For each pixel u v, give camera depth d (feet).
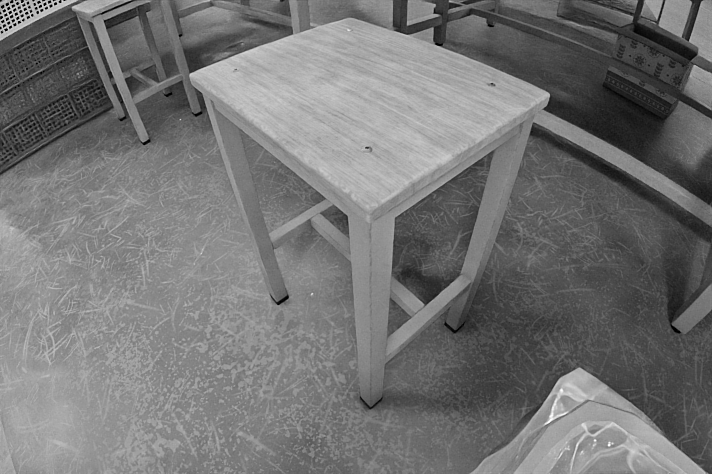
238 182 1.605
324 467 1.704
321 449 1.764
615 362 1.934
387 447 1.758
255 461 1.726
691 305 1.818
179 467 1.692
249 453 1.753
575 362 1.968
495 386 1.927
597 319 2.134
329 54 1.288
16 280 2.532
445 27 4.767
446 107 1.010
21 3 2.798
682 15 8.135
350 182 0.815
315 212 2.112
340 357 2.098
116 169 3.410
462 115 0.981
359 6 6.385
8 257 2.707
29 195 3.274
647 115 3.768
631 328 2.065
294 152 0.905
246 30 5.817
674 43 3.532
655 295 2.201
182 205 2.991
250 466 1.709
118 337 2.203
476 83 1.108
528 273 2.402
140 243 2.736
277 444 1.785
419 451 1.734
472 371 1.996
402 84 1.107
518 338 2.104
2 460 1.581
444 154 0.869
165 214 2.933
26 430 1.742
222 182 3.151
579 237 2.580
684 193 2.207
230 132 1.434
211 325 2.258
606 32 5.793
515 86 1.097
